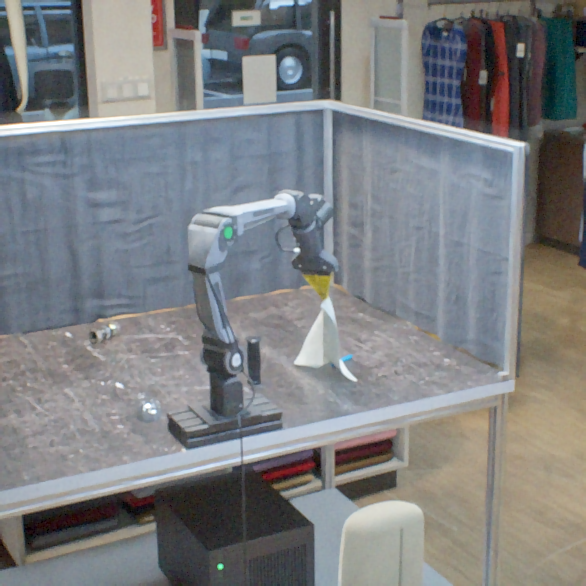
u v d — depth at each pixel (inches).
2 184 120.15
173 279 131.96
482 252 112.27
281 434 99.04
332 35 255.50
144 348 119.74
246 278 136.50
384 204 127.76
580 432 185.27
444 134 113.12
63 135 121.88
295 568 118.59
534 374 210.54
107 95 202.44
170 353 118.15
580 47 287.17
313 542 118.83
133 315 139.96
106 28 199.88
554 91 276.22
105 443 96.80
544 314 244.57
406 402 104.58
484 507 161.02
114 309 129.86
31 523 141.77
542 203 297.70
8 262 122.49
